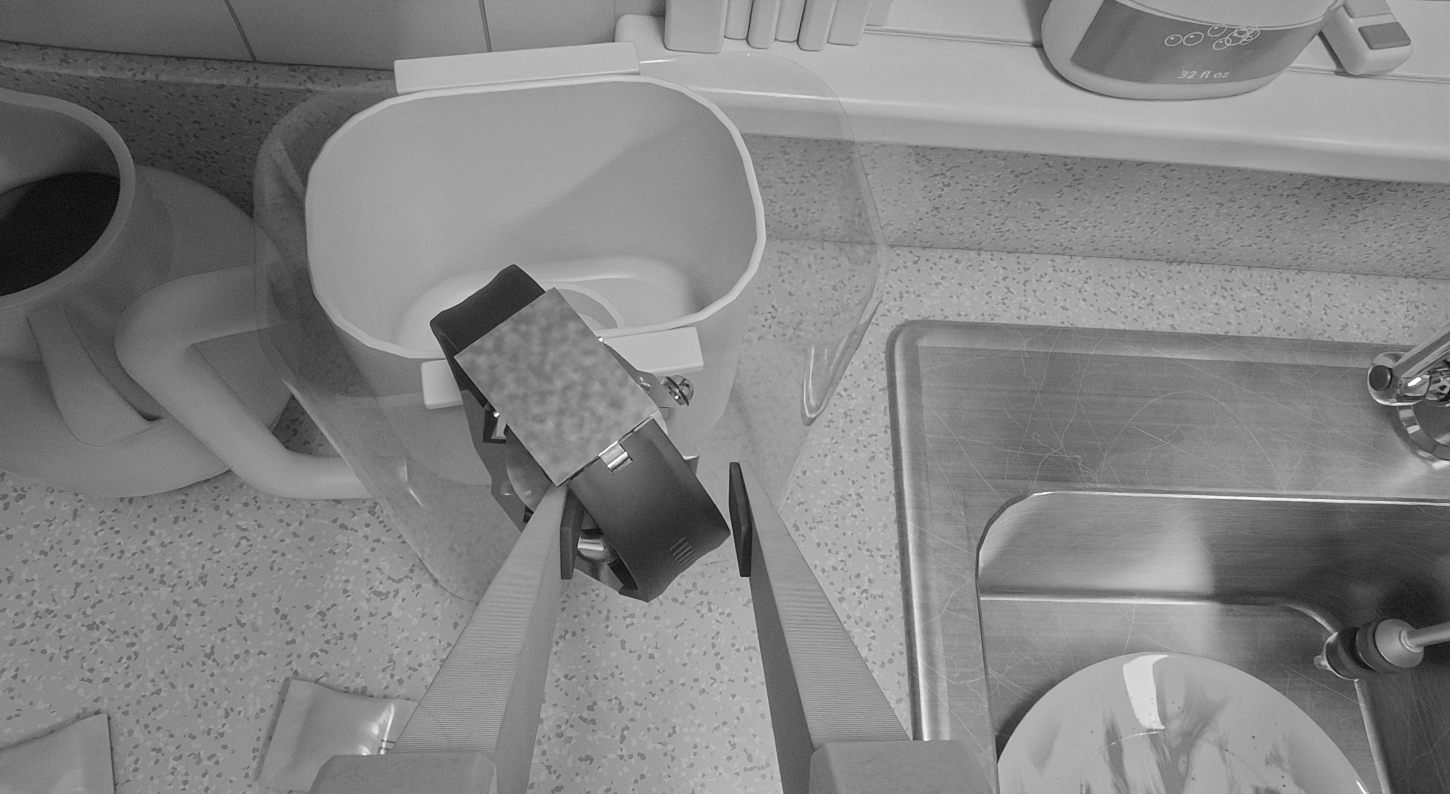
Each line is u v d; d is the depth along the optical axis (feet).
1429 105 1.483
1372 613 2.137
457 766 0.313
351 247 0.960
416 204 1.028
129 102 1.465
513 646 0.412
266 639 1.427
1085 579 2.107
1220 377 1.785
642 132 1.003
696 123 0.962
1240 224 1.769
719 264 1.104
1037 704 2.005
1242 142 1.432
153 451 1.238
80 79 1.420
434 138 0.953
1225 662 2.167
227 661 1.408
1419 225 1.769
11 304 1.019
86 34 1.392
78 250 1.465
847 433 1.665
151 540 1.465
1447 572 1.940
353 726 1.370
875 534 1.596
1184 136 1.422
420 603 1.472
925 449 1.660
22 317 1.049
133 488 1.288
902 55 1.405
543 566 0.491
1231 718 2.069
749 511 0.591
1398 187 1.663
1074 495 1.675
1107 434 1.711
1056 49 1.386
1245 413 1.759
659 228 1.156
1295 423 1.762
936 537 1.597
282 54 1.430
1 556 1.432
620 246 1.197
